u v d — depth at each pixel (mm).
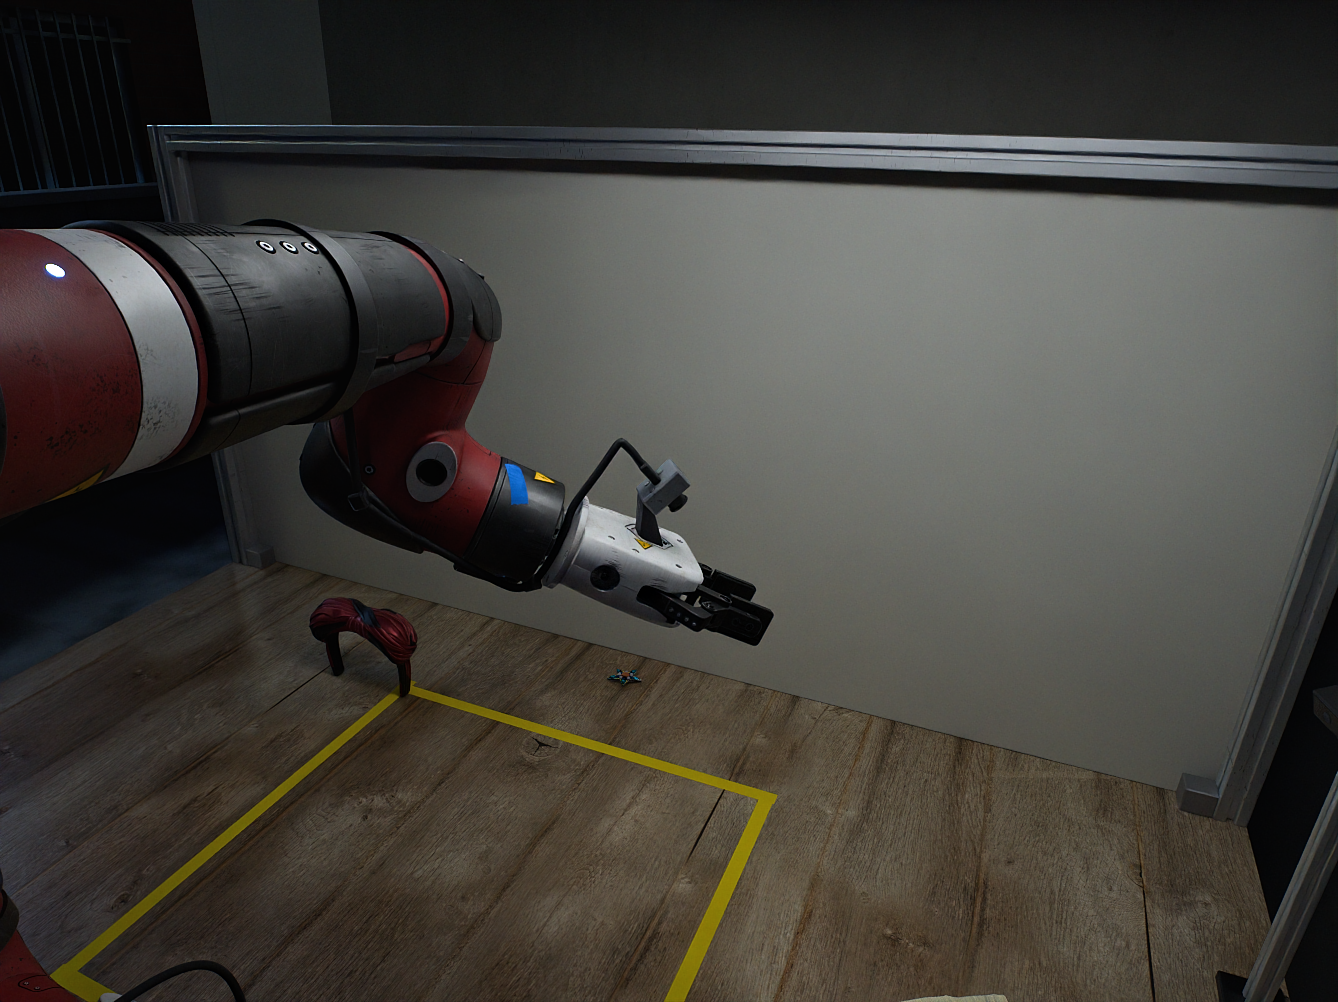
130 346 271
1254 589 1020
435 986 875
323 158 1330
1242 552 1011
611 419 1293
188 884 986
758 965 904
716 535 1293
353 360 388
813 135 998
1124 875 1018
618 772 1176
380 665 1400
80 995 853
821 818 1101
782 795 1139
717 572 711
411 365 460
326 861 1023
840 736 1252
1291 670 999
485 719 1277
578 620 1463
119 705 1290
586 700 1323
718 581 711
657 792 1141
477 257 1284
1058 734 1189
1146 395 992
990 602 1159
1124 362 989
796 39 1165
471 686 1352
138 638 1460
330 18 1440
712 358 1193
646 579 621
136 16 5426
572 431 1329
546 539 610
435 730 1251
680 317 1190
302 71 1500
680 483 638
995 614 1163
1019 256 993
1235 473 984
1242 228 897
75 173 5373
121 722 1253
